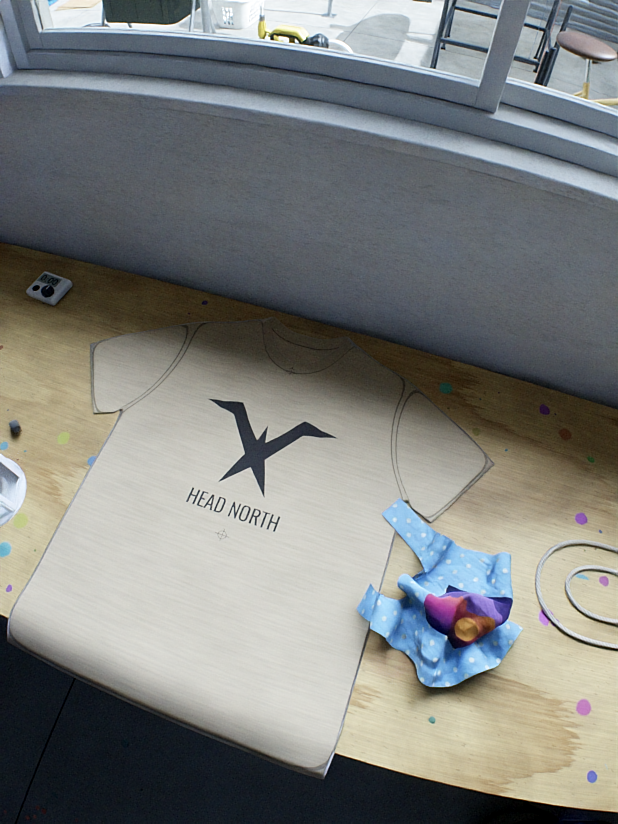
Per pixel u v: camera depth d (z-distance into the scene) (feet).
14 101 2.340
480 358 2.984
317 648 2.125
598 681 2.066
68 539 2.324
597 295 2.299
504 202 2.069
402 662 2.116
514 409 2.816
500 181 1.992
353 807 4.016
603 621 2.200
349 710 2.007
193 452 2.591
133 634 2.106
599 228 2.001
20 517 2.377
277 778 4.135
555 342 2.661
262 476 2.538
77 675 2.050
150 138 2.350
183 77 2.125
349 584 2.277
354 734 1.956
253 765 4.187
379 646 2.150
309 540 2.377
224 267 3.027
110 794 3.954
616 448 2.707
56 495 2.449
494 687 2.062
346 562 2.329
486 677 2.085
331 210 2.416
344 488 2.521
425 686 2.064
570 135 1.854
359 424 2.713
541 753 1.908
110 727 4.280
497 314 2.639
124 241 3.100
